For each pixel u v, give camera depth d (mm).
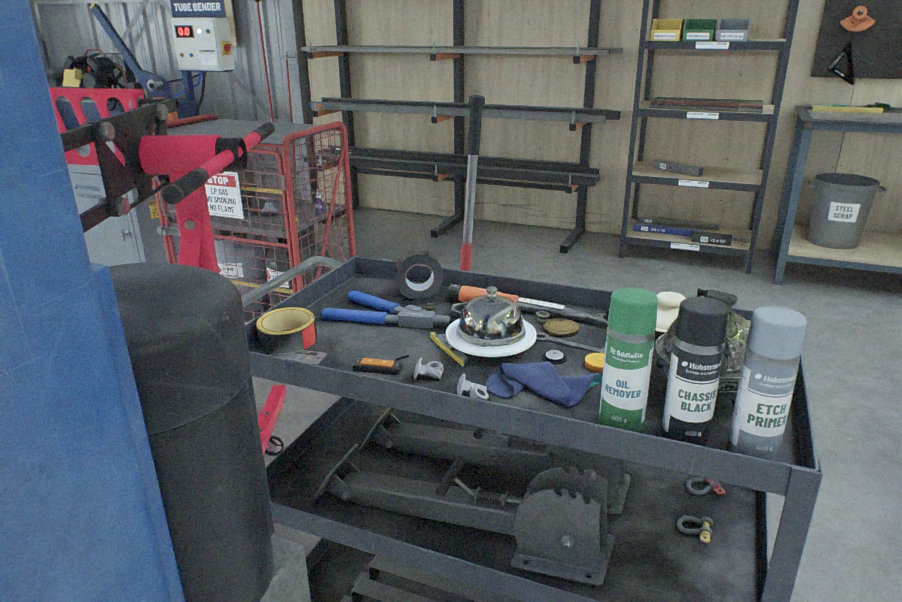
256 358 1123
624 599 1092
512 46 4370
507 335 1159
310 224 2946
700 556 1176
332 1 4733
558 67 4308
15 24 267
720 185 3758
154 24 5716
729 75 3950
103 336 329
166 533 446
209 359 487
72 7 6007
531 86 4419
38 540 311
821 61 3732
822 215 3652
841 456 2282
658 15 3977
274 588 626
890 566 1829
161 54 5804
